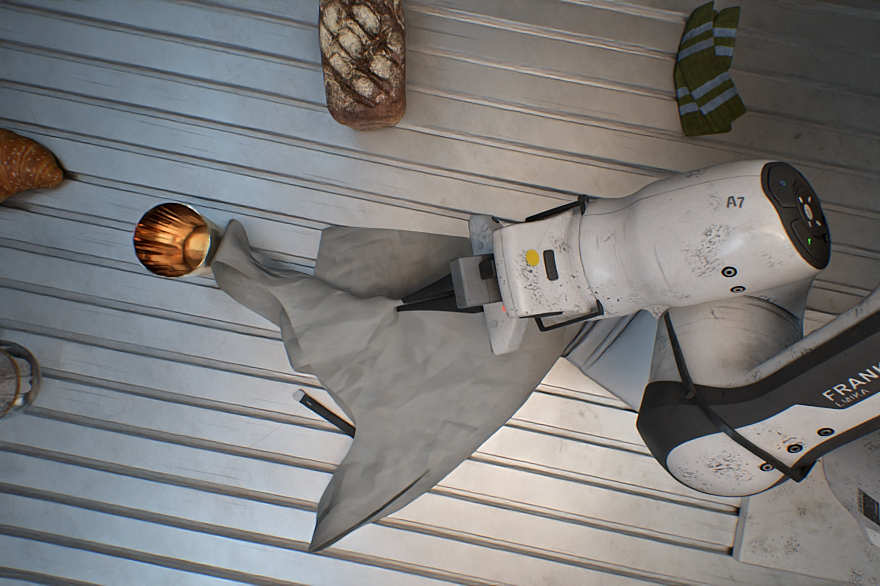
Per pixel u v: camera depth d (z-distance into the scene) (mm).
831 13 701
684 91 691
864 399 319
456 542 680
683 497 694
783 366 341
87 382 696
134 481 683
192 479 684
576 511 681
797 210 356
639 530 692
